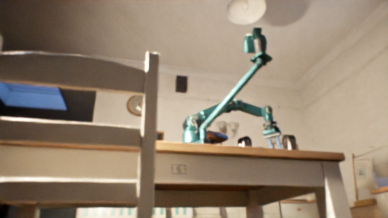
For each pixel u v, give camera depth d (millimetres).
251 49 1035
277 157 879
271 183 854
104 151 745
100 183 531
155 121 589
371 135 3031
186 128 1150
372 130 3023
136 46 3406
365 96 3147
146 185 546
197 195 1412
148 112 590
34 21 2963
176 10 2894
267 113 1303
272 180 859
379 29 3030
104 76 591
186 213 2523
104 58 3575
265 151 865
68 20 2968
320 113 3876
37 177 674
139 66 3726
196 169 801
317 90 3975
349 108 3366
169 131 3505
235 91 989
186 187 1329
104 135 557
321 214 919
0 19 2919
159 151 775
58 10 2836
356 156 3190
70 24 3023
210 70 3952
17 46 3325
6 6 2764
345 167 3359
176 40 3330
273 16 3023
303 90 4303
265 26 3163
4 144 676
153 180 553
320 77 3932
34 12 2848
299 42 3447
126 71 608
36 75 554
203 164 814
